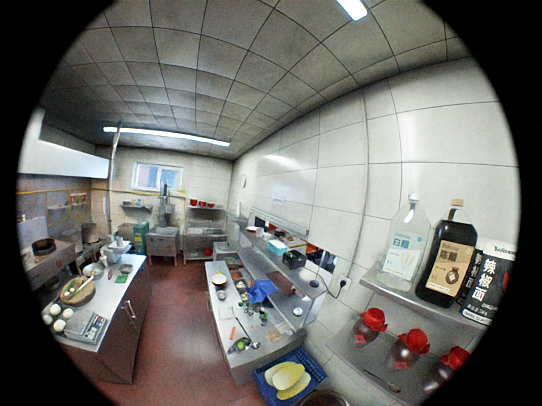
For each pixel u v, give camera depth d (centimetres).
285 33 32.8
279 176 140.6
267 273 140.4
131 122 106.2
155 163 244.7
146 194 241.7
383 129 49.4
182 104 95.6
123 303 58.4
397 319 31.0
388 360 16.9
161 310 117.8
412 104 31.6
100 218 170.5
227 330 72.6
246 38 36.8
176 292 165.4
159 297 139.1
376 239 53.1
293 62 52.0
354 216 66.4
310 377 44.2
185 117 121.9
